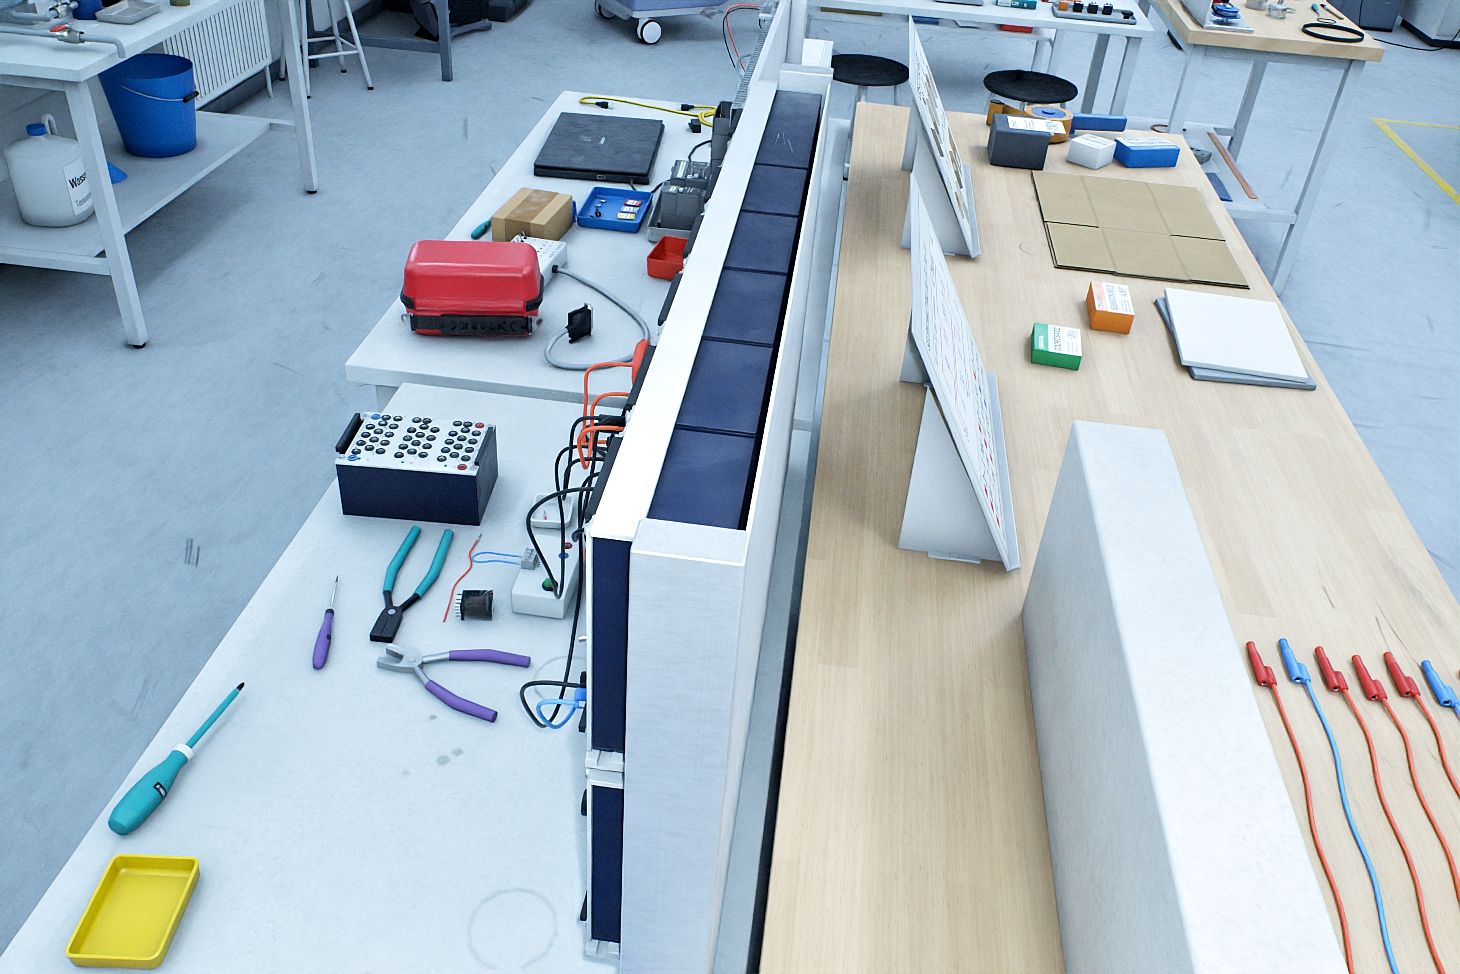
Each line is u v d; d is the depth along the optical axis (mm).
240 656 1267
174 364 3298
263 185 4372
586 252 2158
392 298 3704
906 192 2338
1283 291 4177
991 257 2105
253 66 4909
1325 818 1100
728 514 665
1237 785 792
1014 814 1081
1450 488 3193
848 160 4734
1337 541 1463
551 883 1060
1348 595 1376
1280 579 1393
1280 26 3756
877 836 1051
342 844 1080
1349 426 1697
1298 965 683
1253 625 1321
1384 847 1077
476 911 1032
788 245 974
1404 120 5986
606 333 1910
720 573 602
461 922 1023
